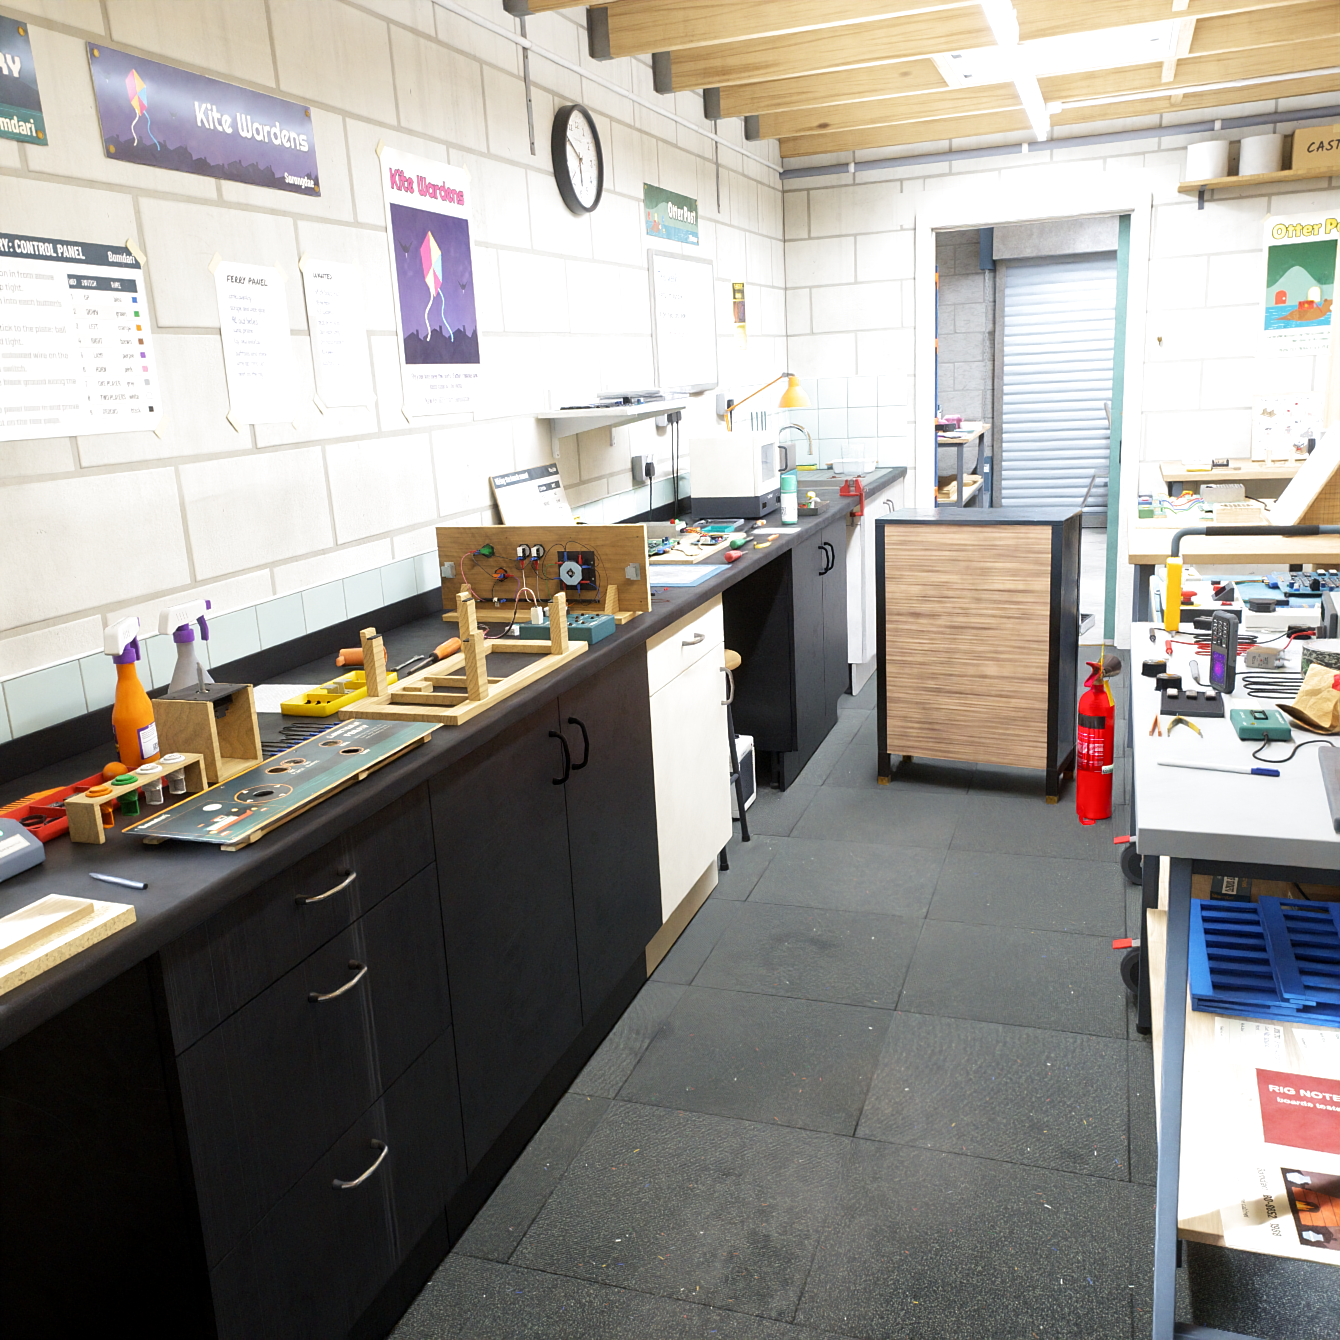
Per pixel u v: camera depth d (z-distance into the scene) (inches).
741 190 216.48
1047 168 226.40
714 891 141.61
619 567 113.35
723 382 210.03
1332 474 136.82
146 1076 58.17
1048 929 128.23
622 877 109.57
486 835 85.16
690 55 173.24
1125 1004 113.20
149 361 85.85
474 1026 84.45
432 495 121.72
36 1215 63.03
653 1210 89.14
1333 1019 85.99
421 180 118.08
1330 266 215.95
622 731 108.47
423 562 119.84
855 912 134.42
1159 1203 66.00
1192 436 229.32
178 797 70.87
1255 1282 79.89
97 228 81.45
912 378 242.91
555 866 96.07
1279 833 58.35
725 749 138.04
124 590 84.37
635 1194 90.93
